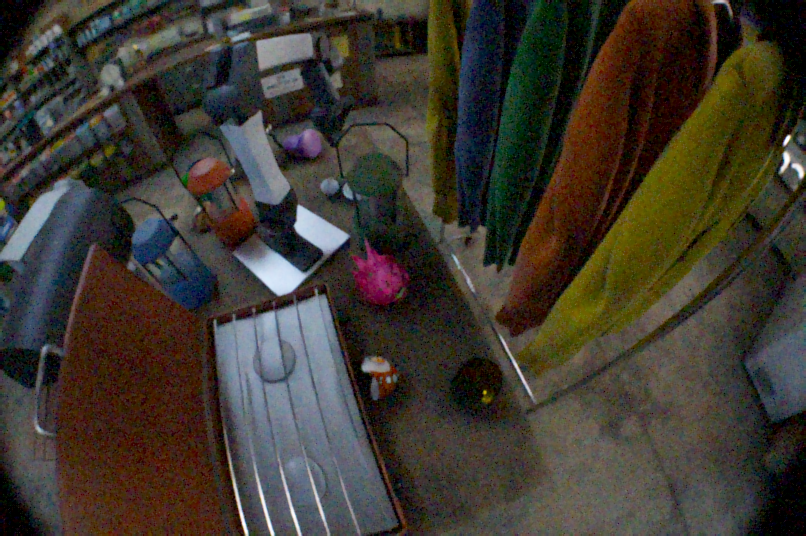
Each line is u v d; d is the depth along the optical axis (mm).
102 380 254
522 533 876
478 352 566
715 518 662
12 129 1805
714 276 1518
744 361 1084
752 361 1015
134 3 1879
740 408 967
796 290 1007
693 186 183
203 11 2567
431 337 588
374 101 2753
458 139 589
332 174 894
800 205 153
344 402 455
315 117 655
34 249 525
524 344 1364
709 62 189
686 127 167
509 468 436
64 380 198
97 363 257
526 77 337
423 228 753
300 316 570
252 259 698
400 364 558
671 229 223
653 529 753
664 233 233
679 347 1262
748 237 1743
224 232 693
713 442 913
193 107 3305
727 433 913
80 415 200
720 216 275
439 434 480
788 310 945
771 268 1518
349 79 2497
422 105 2777
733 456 825
